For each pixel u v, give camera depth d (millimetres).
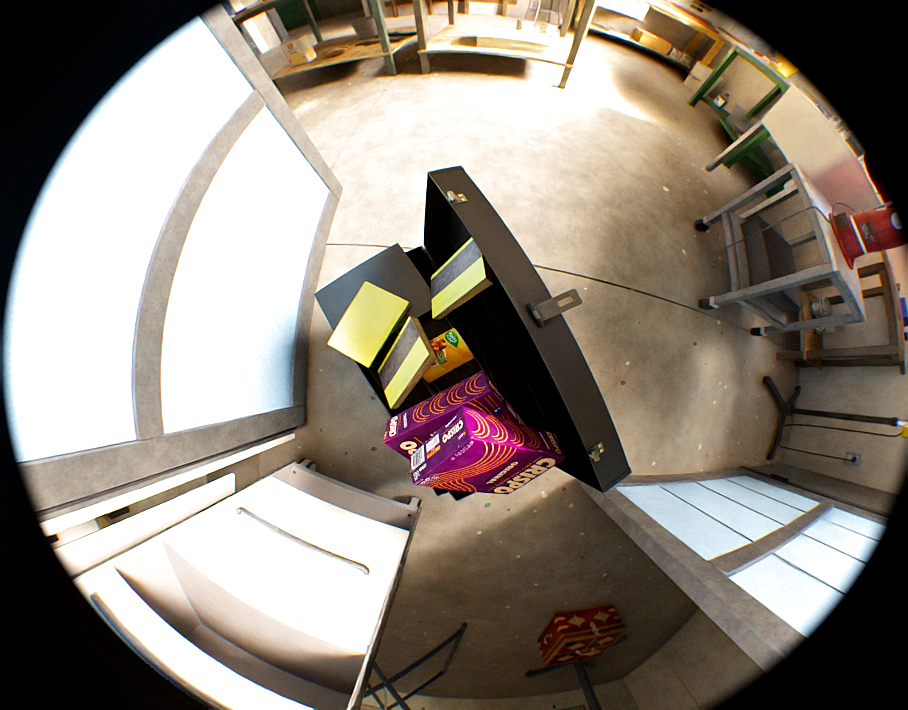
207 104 157
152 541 158
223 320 422
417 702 609
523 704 598
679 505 518
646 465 779
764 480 564
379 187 821
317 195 672
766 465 750
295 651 173
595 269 806
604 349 796
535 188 819
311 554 361
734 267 603
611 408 788
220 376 423
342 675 170
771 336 796
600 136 834
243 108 240
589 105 846
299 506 498
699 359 793
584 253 808
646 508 525
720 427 782
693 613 722
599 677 695
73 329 91
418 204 817
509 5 761
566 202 817
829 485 308
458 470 365
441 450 362
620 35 731
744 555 217
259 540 329
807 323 466
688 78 786
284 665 167
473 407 408
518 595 758
